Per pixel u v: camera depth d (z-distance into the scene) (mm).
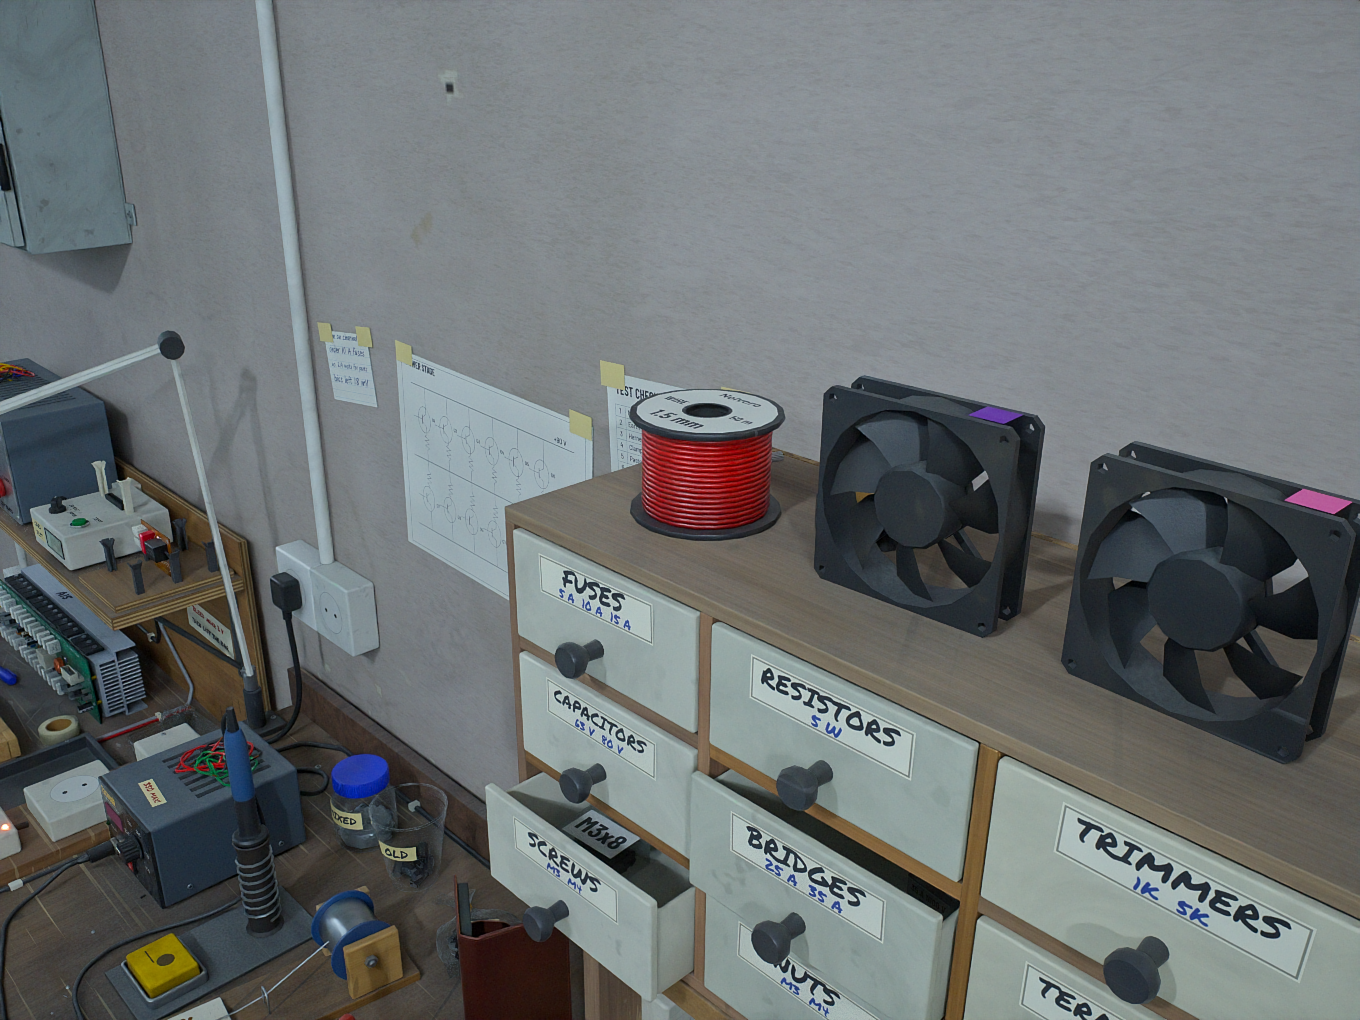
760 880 559
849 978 531
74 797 1351
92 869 1306
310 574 1442
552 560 635
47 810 1328
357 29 1122
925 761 480
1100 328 666
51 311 2022
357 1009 1124
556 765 688
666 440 610
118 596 1554
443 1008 1126
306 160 1257
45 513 1694
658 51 852
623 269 941
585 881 641
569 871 651
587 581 617
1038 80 653
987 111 680
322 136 1220
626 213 921
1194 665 457
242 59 1300
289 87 1243
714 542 615
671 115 860
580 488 685
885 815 505
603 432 1014
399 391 1240
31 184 1558
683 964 641
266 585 1647
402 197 1142
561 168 963
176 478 1793
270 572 1624
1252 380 613
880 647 513
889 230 750
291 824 1325
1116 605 486
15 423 1735
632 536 622
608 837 721
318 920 1147
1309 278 580
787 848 537
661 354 935
